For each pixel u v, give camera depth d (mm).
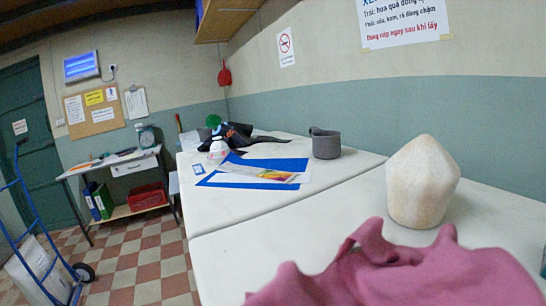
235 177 544
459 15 285
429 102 440
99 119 1749
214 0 927
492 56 252
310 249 255
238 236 306
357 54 622
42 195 1685
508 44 210
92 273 1094
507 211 190
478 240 173
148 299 1017
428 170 208
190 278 1197
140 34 1735
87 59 1533
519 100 222
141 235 1711
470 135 351
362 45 589
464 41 300
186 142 1304
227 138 841
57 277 882
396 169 246
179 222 1895
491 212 205
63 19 1257
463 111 356
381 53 536
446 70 369
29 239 811
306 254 248
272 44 1111
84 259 1346
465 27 284
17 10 774
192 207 414
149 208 1880
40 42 1272
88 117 1693
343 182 431
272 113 1342
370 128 664
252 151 779
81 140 1712
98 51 1595
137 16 1668
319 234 282
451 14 302
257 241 289
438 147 215
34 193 1631
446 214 244
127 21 1640
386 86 558
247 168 599
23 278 617
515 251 128
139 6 1606
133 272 1244
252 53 1385
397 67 501
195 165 704
